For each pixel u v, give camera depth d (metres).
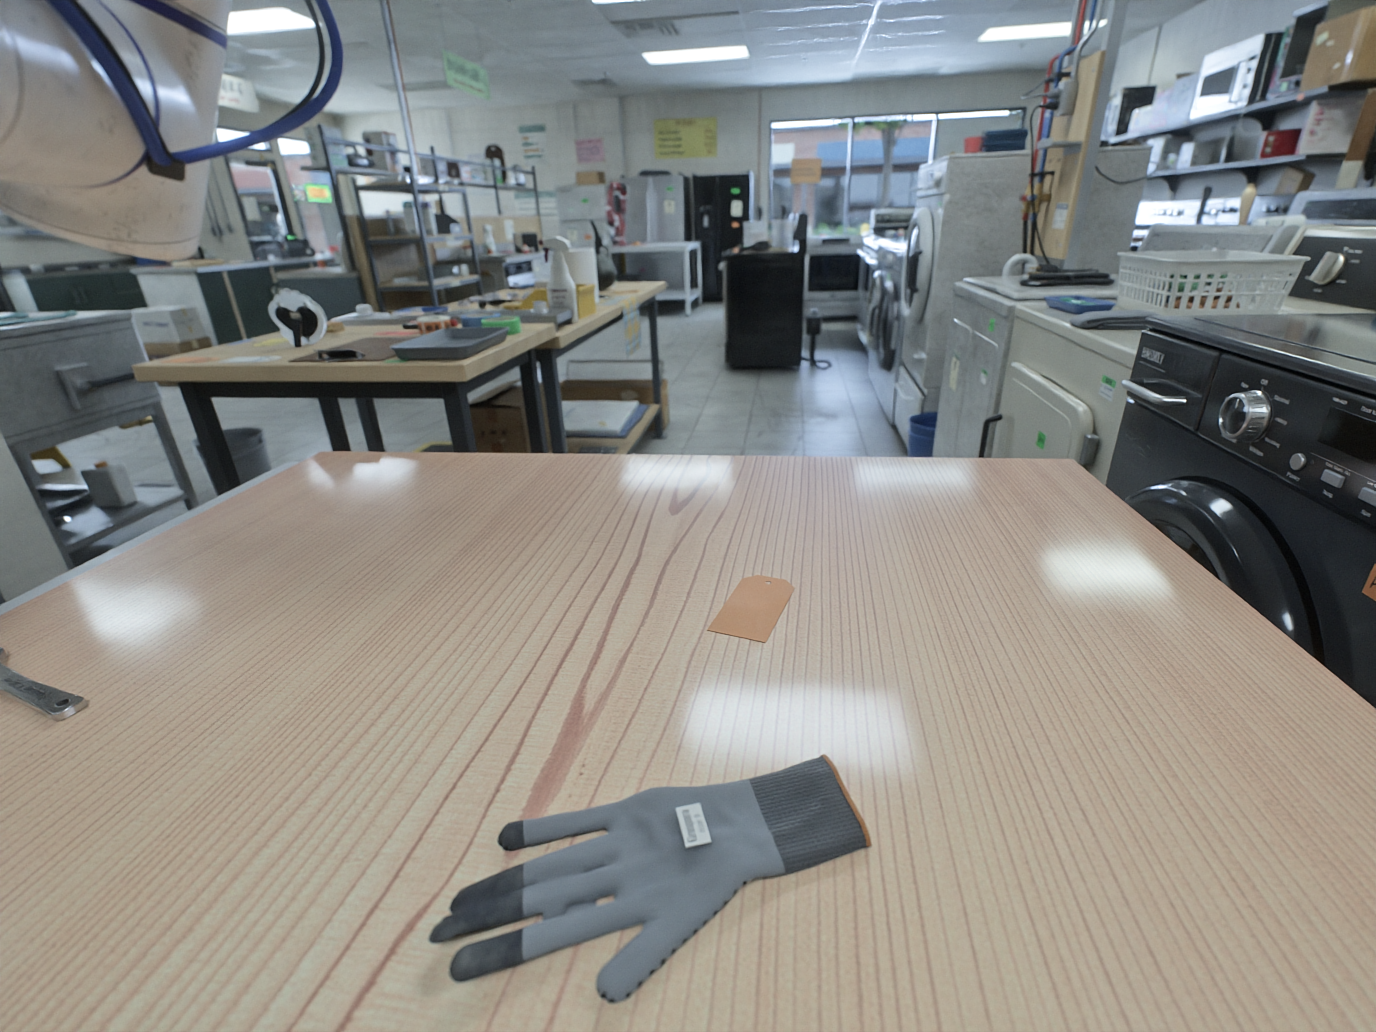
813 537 0.811
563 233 9.772
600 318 2.323
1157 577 0.698
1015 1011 0.325
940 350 2.958
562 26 6.097
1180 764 0.464
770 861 0.392
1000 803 0.439
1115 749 0.479
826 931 0.364
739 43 6.907
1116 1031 0.315
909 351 3.400
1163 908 0.370
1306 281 1.577
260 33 5.990
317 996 0.341
